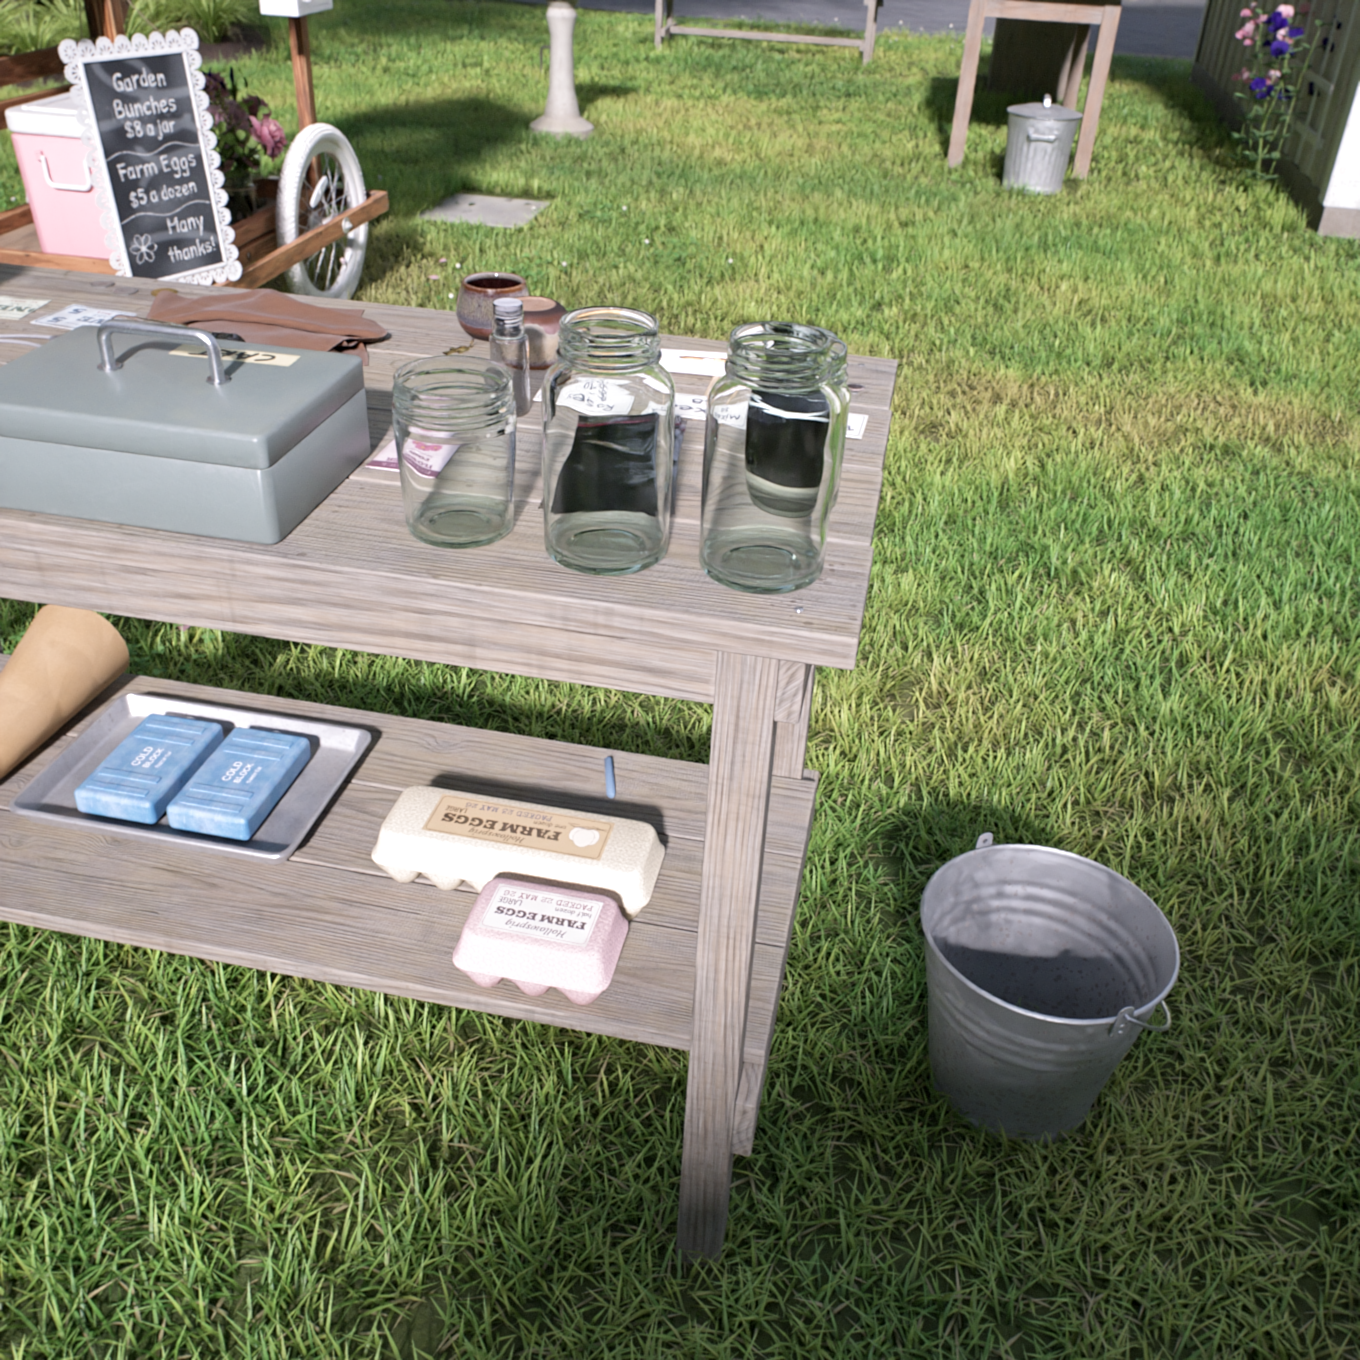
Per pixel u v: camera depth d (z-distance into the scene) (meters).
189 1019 1.554
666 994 1.268
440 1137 1.427
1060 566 2.597
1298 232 4.962
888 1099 1.498
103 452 0.941
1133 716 2.201
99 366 1.004
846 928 1.728
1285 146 5.845
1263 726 2.192
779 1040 1.559
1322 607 2.520
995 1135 1.463
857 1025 1.602
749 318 3.862
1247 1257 1.330
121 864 1.391
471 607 0.929
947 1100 1.459
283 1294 1.256
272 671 2.161
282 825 1.453
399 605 0.989
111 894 1.352
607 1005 1.253
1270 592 2.569
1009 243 4.703
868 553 0.986
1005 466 3.031
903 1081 1.506
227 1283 1.261
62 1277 1.286
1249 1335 1.270
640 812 1.501
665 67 7.914
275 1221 1.334
